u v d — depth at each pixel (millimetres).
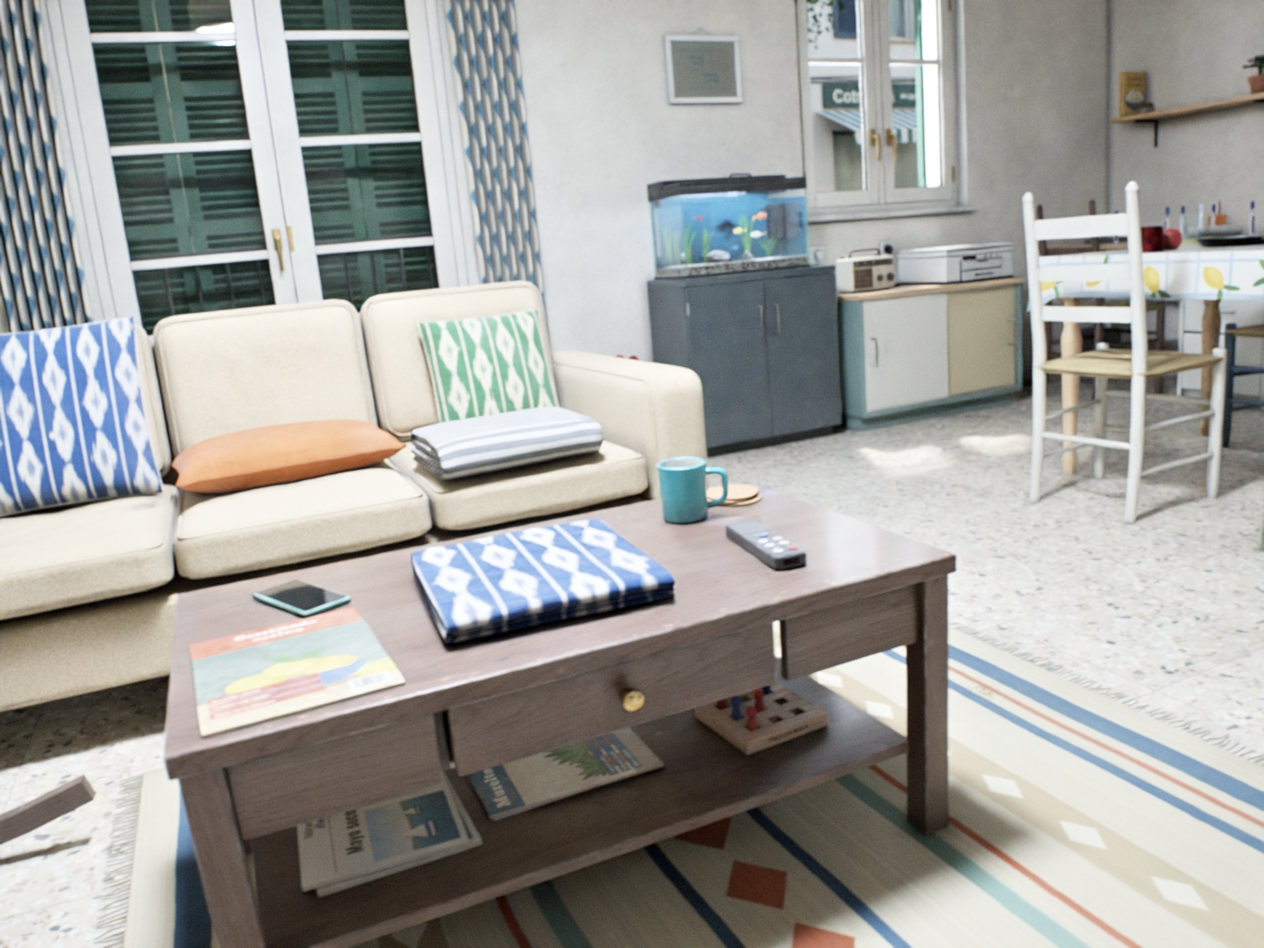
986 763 1541
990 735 1626
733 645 1182
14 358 2046
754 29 4137
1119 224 2528
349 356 2467
